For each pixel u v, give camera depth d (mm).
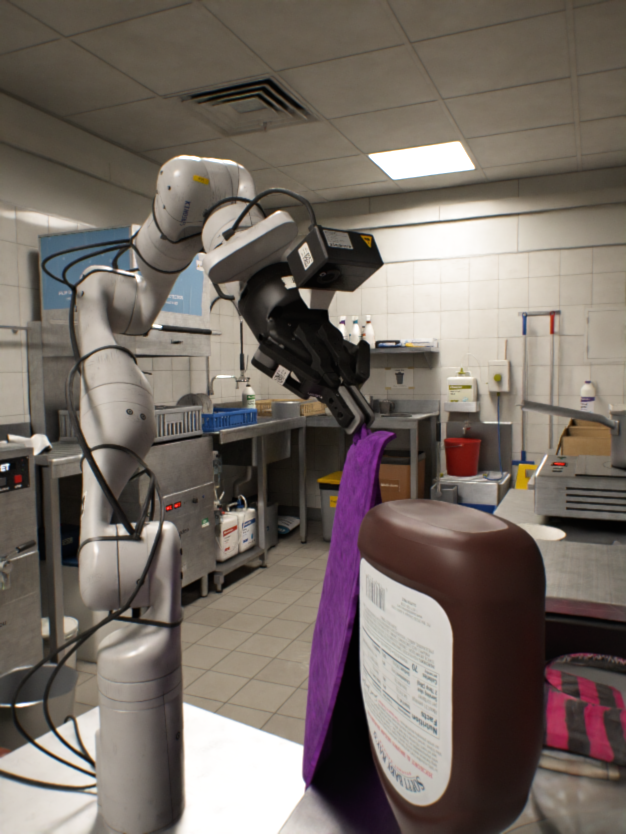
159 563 690
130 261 2878
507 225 4557
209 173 680
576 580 724
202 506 3412
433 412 4679
